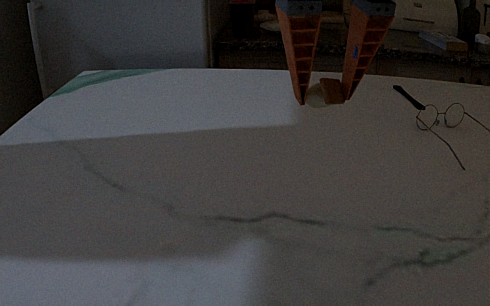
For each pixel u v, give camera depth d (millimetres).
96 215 476
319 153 604
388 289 355
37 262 393
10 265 383
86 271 387
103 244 428
